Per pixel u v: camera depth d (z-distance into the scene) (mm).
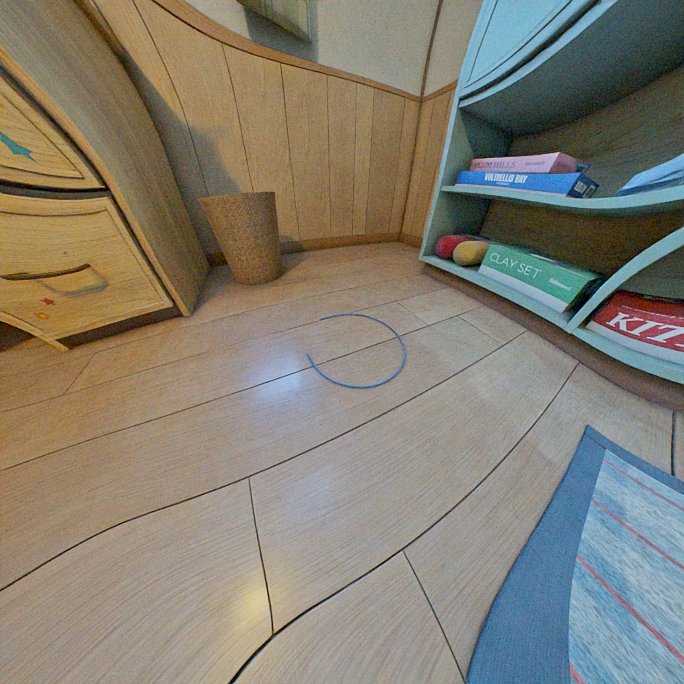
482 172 451
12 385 310
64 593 135
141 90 436
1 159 217
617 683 112
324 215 974
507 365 364
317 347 412
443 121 705
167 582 136
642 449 215
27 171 226
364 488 212
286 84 551
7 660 123
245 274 646
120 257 341
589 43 258
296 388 328
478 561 148
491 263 532
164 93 453
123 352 397
